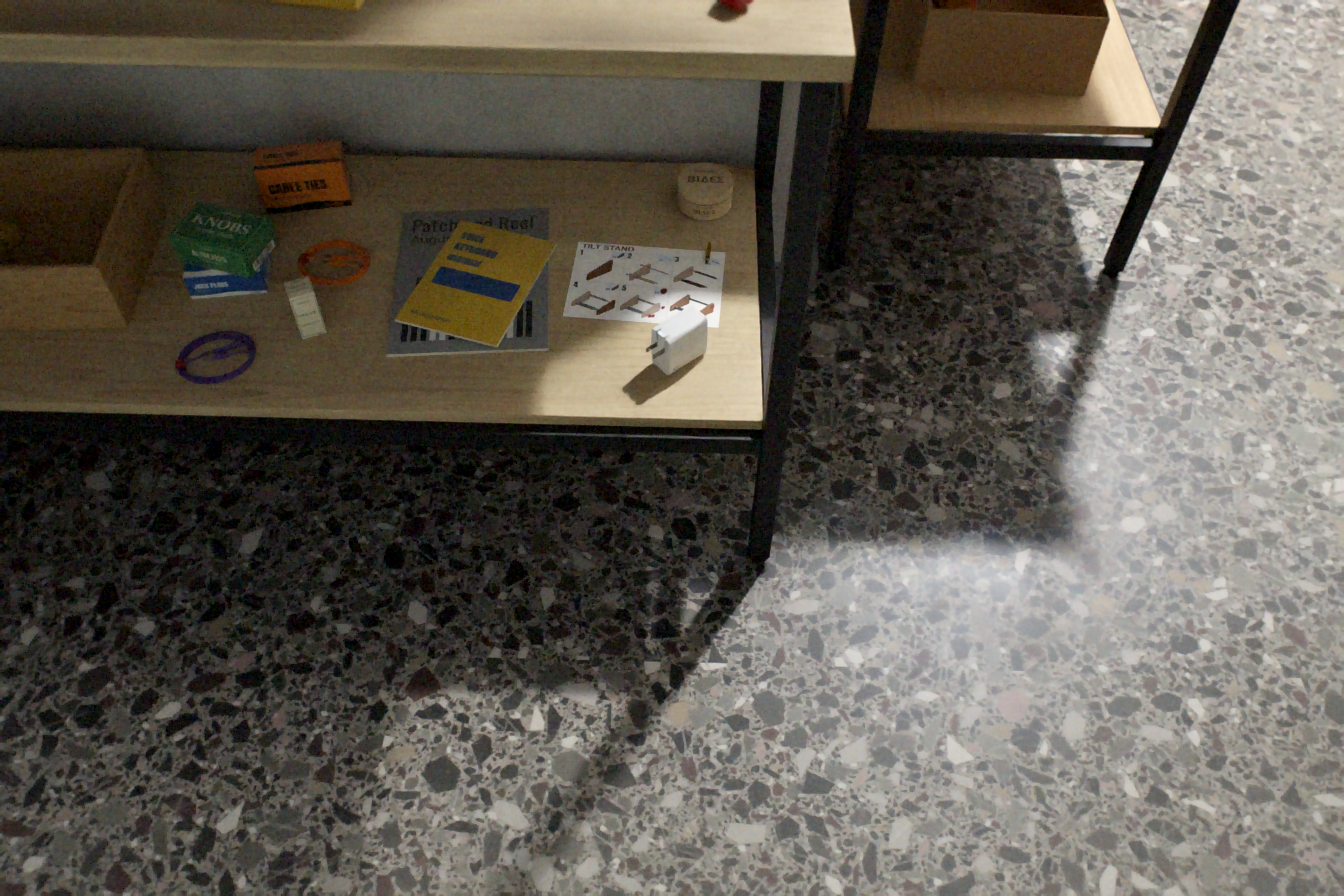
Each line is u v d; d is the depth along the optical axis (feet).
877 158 7.364
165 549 5.433
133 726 4.875
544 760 4.807
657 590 5.331
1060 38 5.908
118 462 5.751
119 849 4.551
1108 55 6.405
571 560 5.427
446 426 4.742
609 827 4.634
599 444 4.762
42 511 5.558
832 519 5.596
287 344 4.939
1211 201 7.144
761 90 5.331
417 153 5.885
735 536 5.526
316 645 5.127
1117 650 5.170
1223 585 5.392
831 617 5.255
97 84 5.601
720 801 4.708
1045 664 5.121
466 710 4.942
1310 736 4.924
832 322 6.437
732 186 5.418
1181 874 4.549
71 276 4.736
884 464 5.813
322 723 4.896
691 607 5.277
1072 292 6.617
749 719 4.935
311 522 5.541
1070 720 4.954
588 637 5.172
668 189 5.623
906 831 4.641
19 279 4.734
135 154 5.166
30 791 4.692
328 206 5.493
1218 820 4.688
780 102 5.349
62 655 5.078
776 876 4.522
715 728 4.907
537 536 5.509
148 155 5.730
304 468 5.744
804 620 5.243
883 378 6.179
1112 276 6.699
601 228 5.437
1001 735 4.906
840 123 7.591
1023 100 6.127
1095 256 6.812
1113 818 4.687
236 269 4.982
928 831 4.642
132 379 4.801
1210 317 6.505
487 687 5.011
